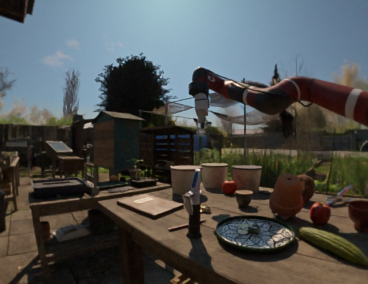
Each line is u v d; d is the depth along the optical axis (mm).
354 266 248
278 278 264
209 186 999
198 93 896
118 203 673
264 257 335
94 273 1220
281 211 505
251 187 870
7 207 2186
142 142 5041
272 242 377
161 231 470
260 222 496
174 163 4138
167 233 459
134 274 639
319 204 470
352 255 255
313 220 457
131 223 510
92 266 1304
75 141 8018
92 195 1315
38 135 7848
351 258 257
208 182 1001
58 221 2070
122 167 2284
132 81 19830
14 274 961
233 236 422
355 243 320
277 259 322
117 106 21012
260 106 700
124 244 632
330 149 13625
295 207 489
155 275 1285
